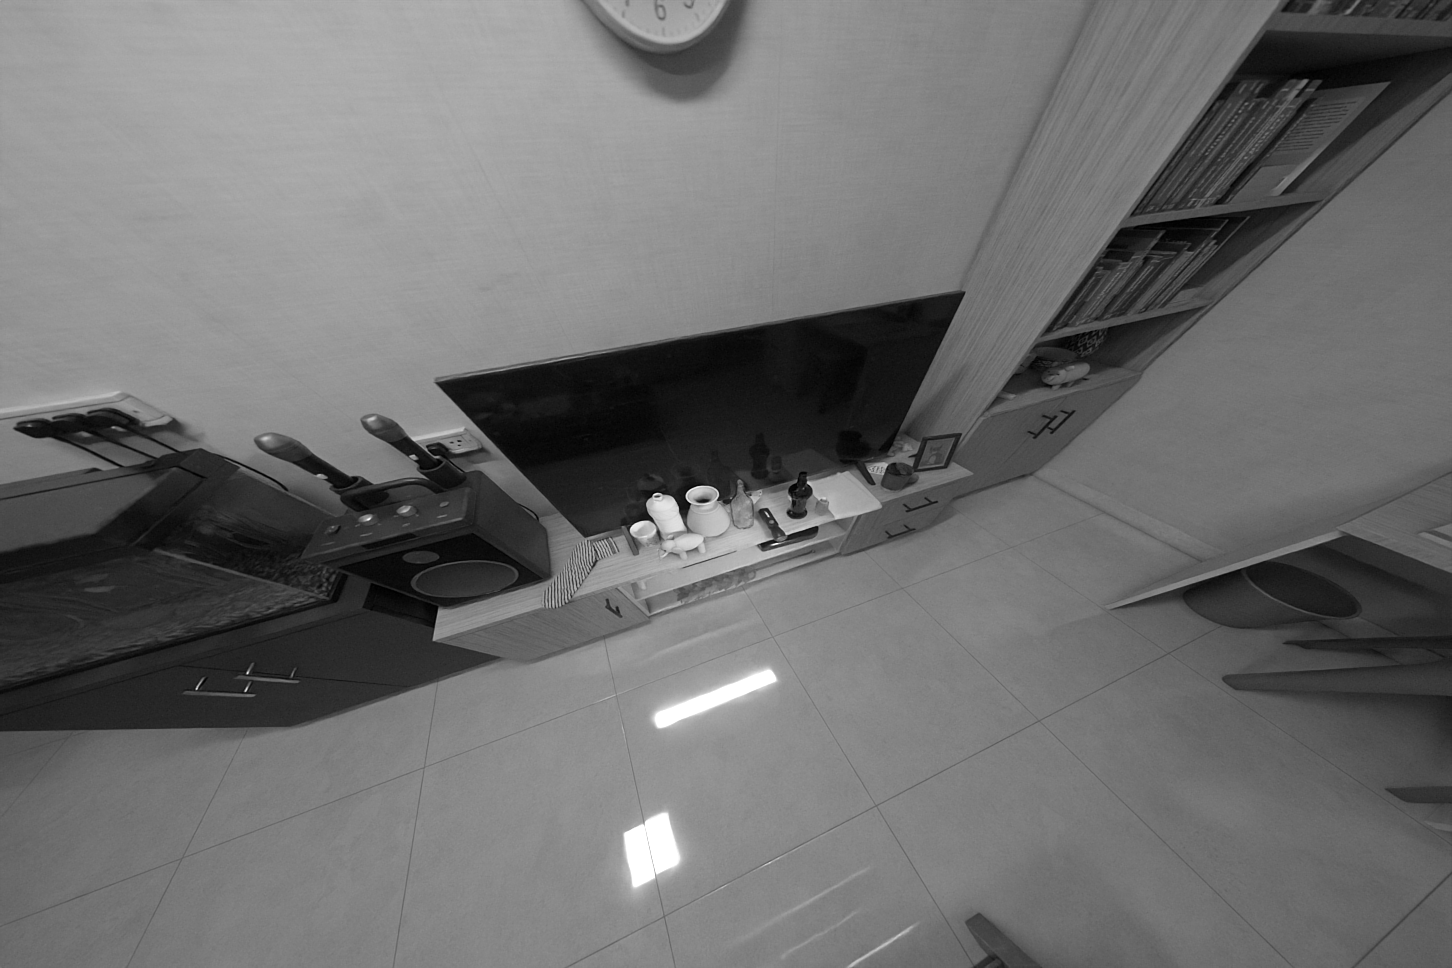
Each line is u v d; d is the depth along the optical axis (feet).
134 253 1.663
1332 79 2.711
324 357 2.225
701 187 2.186
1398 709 3.381
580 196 2.031
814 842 2.935
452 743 3.643
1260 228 3.240
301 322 2.057
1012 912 2.596
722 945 2.562
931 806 3.059
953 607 4.452
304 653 2.751
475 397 1.997
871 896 2.695
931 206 2.768
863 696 3.744
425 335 2.314
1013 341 3.266
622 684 3.985
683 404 2.546
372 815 3.241
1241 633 4.001
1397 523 2.449
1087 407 4.598
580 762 3.453
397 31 1.445
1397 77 2.523
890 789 3.161
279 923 2.772
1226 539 4.453
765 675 3.966
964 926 2.561
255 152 1.557
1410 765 3.074
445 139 1.706
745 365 2.456
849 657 4.061
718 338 2.219
